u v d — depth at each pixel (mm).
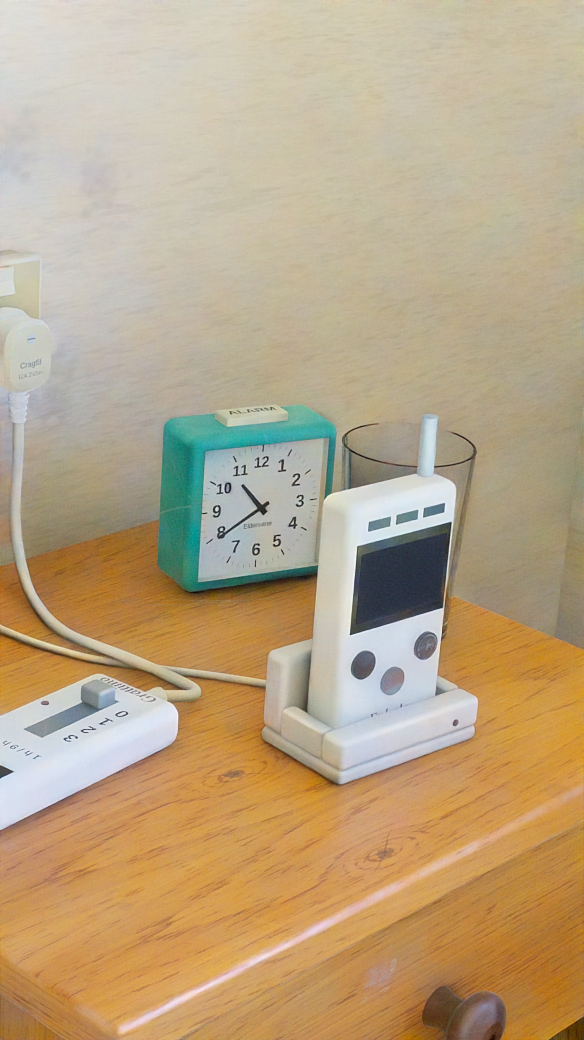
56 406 1227
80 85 1166
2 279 1131
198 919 865
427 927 953
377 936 924
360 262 1394
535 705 1081
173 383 1295
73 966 825
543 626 1707
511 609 1663
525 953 1030
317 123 1321
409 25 1358
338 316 1394
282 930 861
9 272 1133
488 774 1005
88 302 1221
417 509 981
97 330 1233
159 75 1208
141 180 1223
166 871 899
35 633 1123
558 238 1556
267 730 1017
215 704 1056
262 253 1320
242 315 1323
